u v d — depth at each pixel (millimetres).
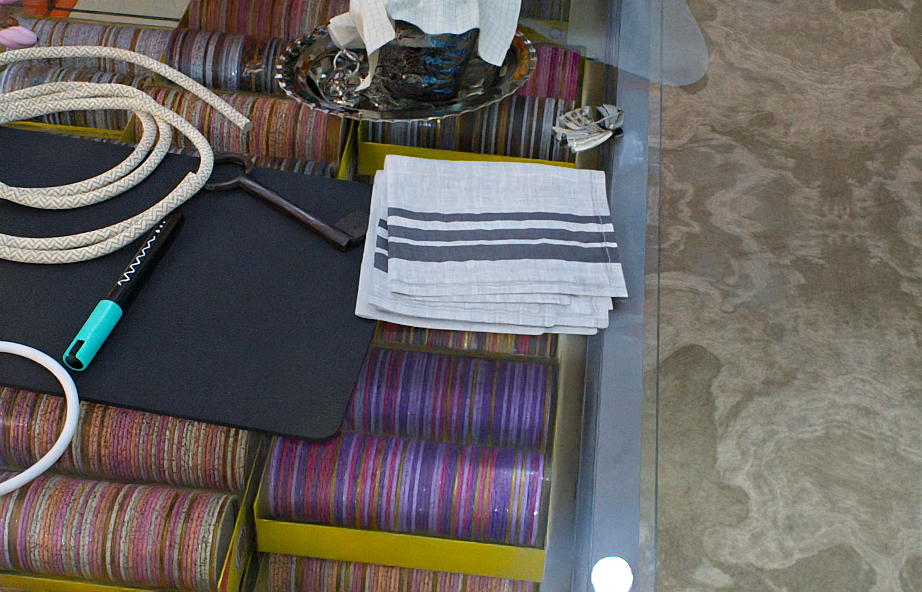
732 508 1914
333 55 1015
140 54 1007
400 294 828
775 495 1934
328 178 916
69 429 744
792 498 1931
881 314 2215
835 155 2523
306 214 873
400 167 897
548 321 824
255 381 779
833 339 2169
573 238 879
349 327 814
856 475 1967
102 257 851
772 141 2546
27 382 772
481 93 1001
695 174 2464
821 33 2826
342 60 1019
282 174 917
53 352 790
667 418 2032
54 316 811
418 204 888
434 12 890
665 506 1912
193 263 850
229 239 867
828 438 2016
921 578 1840
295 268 850
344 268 852
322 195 903
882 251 2330
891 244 2344
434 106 987
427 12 891
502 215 888
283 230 876
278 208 884
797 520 1903
